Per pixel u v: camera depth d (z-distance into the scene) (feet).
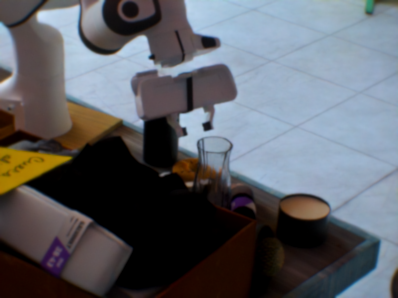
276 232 6.596
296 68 14.518
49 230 5.219
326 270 6.270
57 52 7.304
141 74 6.260
